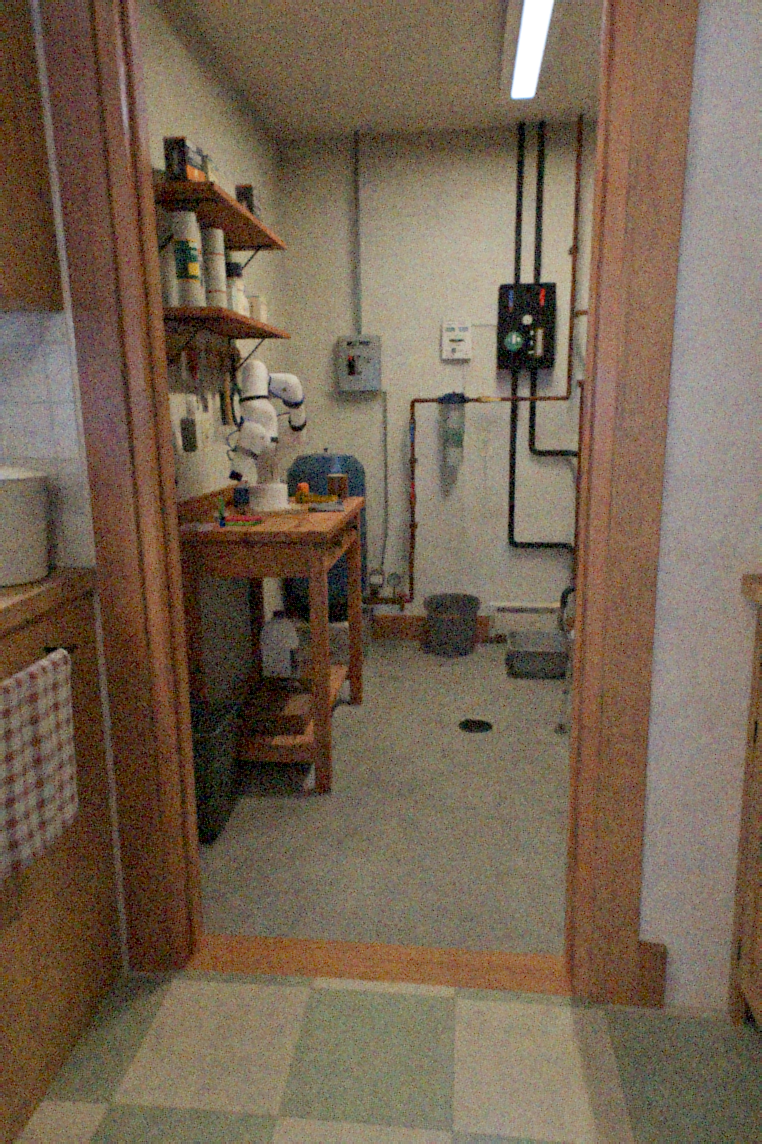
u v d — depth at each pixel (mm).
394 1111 1417
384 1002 1665
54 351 1509
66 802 1398
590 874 1617
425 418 3938
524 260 3738
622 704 1519
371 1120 1401
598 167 1386
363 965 1767
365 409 3961
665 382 1390
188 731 1730
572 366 3812
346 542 2879
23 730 1269
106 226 1440
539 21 2482
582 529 1517
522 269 3747
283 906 1981
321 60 2919
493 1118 1402
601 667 1526
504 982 1712
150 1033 1598
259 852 2219
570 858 1660
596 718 1548
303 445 4033
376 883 2068
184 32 2554
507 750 2841
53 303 1450
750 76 1299
